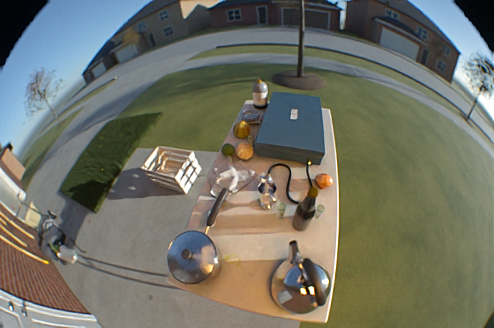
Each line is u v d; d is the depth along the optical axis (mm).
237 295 522
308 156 724
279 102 905
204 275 474
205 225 666
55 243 1254
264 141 735
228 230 647
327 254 562
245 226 650
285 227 633
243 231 640
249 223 654
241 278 552
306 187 712
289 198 683
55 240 1260
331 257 555
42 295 521
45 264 1007
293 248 462
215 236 639
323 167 759
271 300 504
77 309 860
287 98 927
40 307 374
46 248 1080
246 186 742
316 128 761
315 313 463
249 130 877
